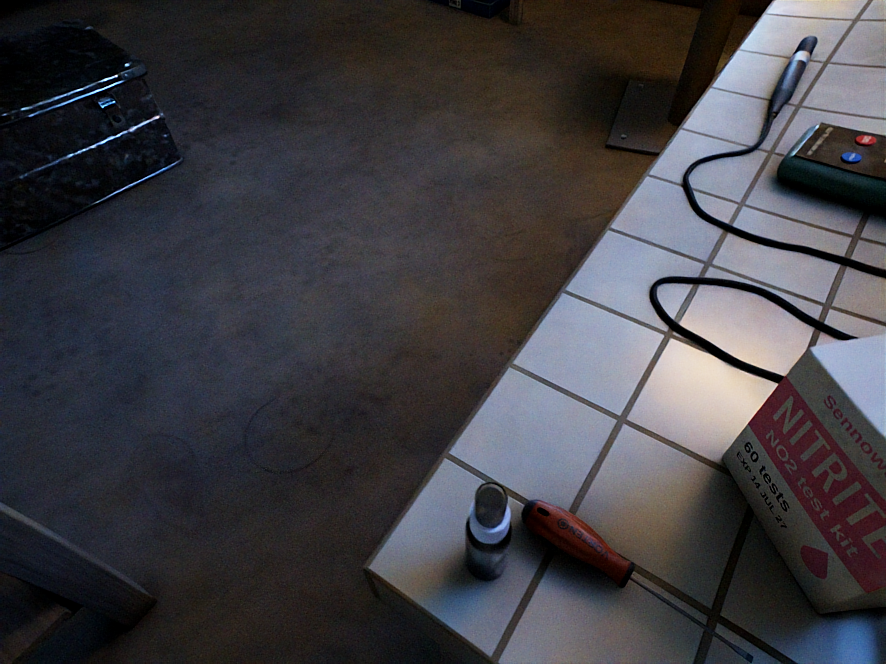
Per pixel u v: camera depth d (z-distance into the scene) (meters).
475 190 1.971
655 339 0.501
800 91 0.715
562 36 2.582
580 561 0.375
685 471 0.427
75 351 1.617
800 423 0.342
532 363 0.491
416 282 1.722
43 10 2.867
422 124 2.223
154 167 2.069
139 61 1.865
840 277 0.534
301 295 1.710
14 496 1.366
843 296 0.521
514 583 0.385
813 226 0.576
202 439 1.430
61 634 1.185
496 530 0.322
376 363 1.546
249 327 1.643
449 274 1.736
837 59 0.748
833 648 0.360
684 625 0.366
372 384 1.505
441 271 1.745
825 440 0.327
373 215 1.916
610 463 0.433
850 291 0.524
